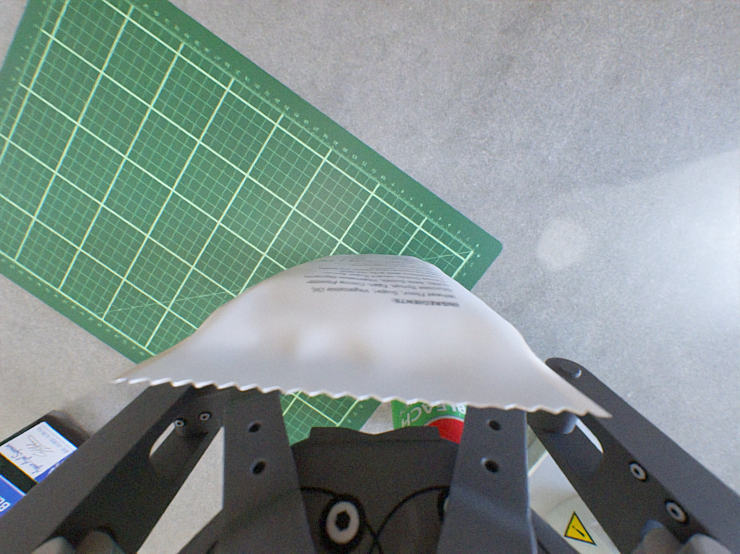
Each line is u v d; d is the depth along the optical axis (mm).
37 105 223
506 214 216
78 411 267
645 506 51
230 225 228
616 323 223
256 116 214
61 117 224
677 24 191
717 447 233
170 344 247
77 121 223
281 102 212
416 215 218
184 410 74
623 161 206
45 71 219
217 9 207
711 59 193
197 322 243
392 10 200
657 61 195
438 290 68
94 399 264
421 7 199
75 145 226
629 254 215
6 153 231
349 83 209
